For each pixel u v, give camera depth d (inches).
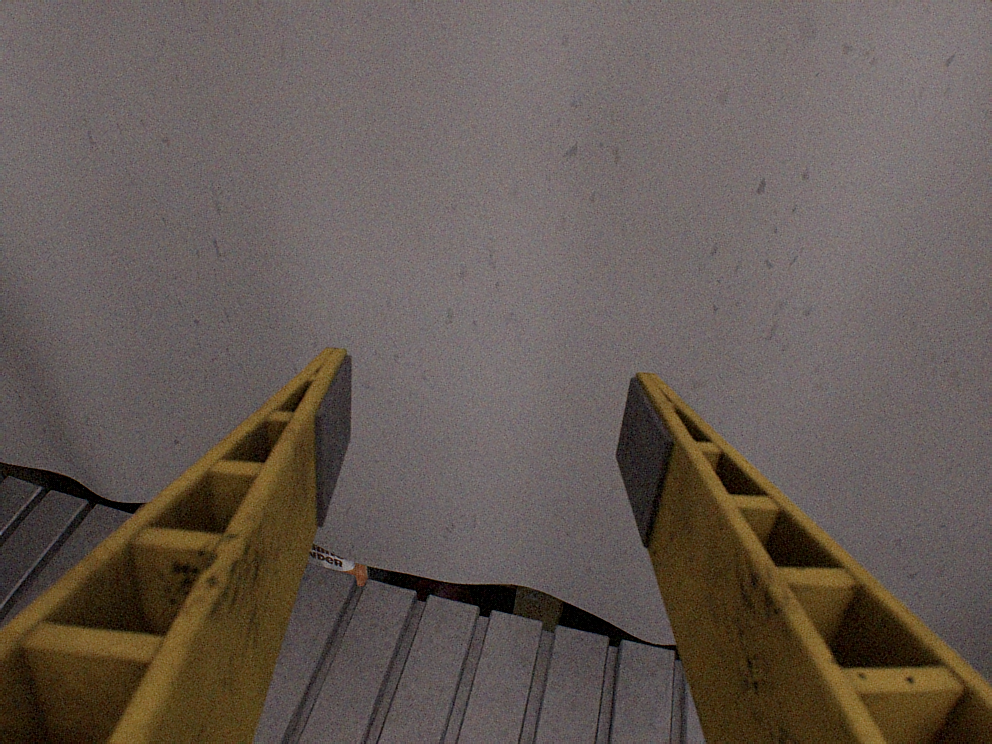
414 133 11.37
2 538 19.17
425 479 16.69
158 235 14.43
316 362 4.61
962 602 15.84
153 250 14.75
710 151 10.43
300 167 12.09
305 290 13.79
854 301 11.43
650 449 4.40
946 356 11.64
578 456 15.49
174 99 12.18
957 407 12.14
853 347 12.07
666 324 12.54
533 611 24.67
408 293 13.41
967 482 13.11
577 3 9.88
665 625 17.53
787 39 9.05
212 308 15.31
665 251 11.72
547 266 12.79
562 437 15.35
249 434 3.57
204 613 2.27
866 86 9.07
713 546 3.32
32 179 13.93
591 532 16.79
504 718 16.29
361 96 11.12
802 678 2.36
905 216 10.42
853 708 2.11
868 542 14.76
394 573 42.58
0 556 18.45
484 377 14.52
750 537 3.06
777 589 2.70
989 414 12.03
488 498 16.95
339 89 11.09
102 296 15.92
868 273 11.08
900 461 13.25
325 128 11.55
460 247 12.61
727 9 9.18
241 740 2.72
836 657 2.90
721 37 9.42
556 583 18.70
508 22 10.14
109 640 2.10
